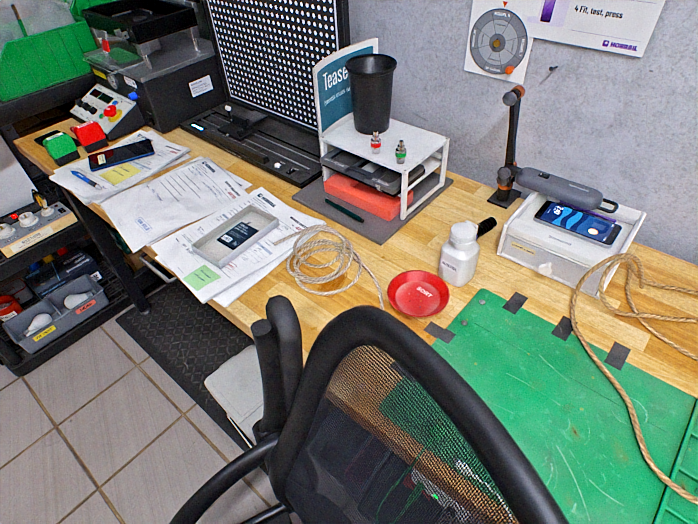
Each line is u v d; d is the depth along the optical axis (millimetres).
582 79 801
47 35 1256
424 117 1081
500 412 613
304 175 1031
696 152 748
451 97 1000
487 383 645
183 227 949
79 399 1546
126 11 1285
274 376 621
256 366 1404
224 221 919
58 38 1279
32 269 1824
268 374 612
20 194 1601
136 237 929
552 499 308
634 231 756
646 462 556
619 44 727
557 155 912
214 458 1375
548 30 785
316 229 899
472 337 704
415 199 962
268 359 590
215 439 1418
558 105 854
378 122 915
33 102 1279
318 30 951
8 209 1593
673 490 532
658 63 714
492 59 878
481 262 829
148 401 1527
